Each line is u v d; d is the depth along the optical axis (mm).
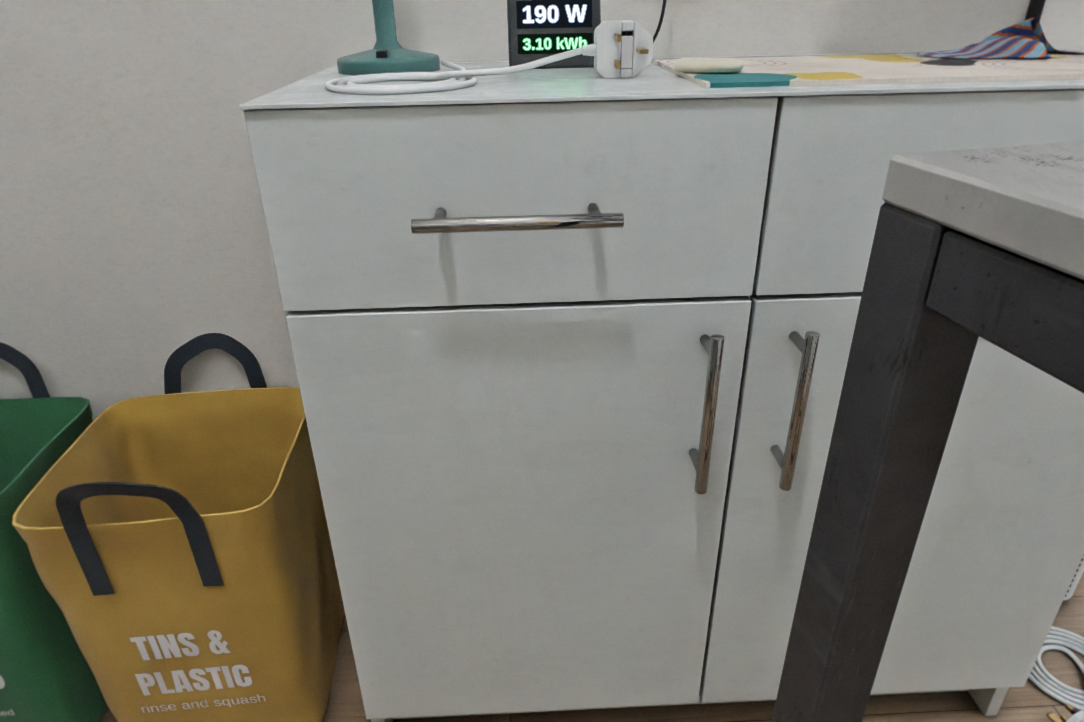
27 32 811
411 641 824
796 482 739
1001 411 708
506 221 552
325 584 1037
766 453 720
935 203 216
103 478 936
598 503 741
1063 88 561
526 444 702
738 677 878
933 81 585
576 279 623
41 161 878
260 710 915
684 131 568
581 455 711
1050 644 1069
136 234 926
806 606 319
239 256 945
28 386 990
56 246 929
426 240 601
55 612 894
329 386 662
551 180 581
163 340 998
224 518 762
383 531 746
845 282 635
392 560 765
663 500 743
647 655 852
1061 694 987
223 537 775
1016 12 846
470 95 567
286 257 602
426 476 715
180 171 891
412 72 688
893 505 270
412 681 856
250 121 550
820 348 666
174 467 1039
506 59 846
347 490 719
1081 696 983
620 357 661
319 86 644
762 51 854
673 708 985
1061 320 181
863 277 634
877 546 279
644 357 662
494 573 780
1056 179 199
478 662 846
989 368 684
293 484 873
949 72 616
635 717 974
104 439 951
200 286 963
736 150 576
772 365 672
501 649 837
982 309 205
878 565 284
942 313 221
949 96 564
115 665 852
